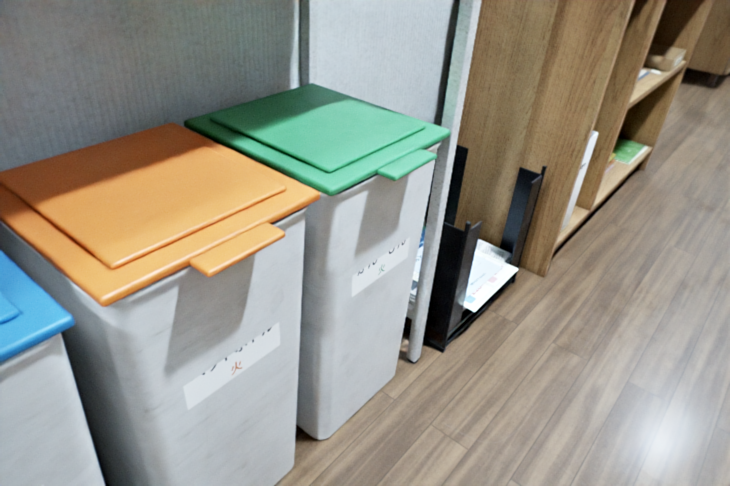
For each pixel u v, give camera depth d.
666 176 1.792
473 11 0.675
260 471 0.751
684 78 2.776
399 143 0.691
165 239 0.473
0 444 0.401
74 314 0.498
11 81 0.581
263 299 0.584
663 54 1.622
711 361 1.086
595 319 1.170
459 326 1.125
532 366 1.043
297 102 0.774
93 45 0.631
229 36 0.770
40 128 0.623
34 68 0.593
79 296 0.461
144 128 0.725
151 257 0.460
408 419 0.923
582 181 1.372
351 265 0.693
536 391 0.992
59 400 0.426
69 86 0.629
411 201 0.748
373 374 0.911
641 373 1.046
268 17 0.810
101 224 0.486
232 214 0.522
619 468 0.871
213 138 0.681
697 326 1.172
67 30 0.604
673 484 0.853
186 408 0.561
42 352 0.396
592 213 1.556
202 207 0.521
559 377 1.024
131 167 0.580
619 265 1.346
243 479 0.722
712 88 2.657
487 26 1.124
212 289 0.514
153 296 0.460
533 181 1.076
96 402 0.600
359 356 0.835
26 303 0.404
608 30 0.983
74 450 0.461
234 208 0.523
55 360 0.409
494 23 1.112
